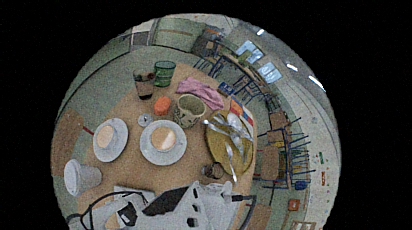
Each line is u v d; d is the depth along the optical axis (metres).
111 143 0.158
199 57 1.550
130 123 0.220
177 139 0.229
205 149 0.321
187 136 0.298
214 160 0.316
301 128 1.360
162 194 0.058
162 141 0.223
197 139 0.313
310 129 0.940
